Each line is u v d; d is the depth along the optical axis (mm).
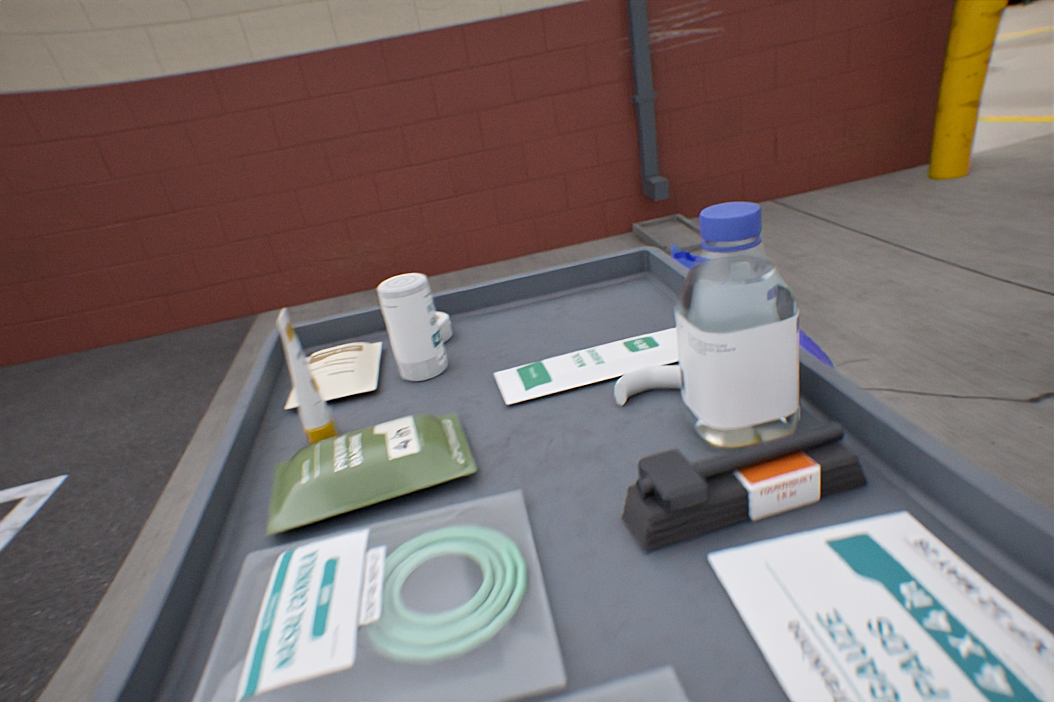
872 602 361
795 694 327
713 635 365
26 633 1730
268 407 707
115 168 3346
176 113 3296
